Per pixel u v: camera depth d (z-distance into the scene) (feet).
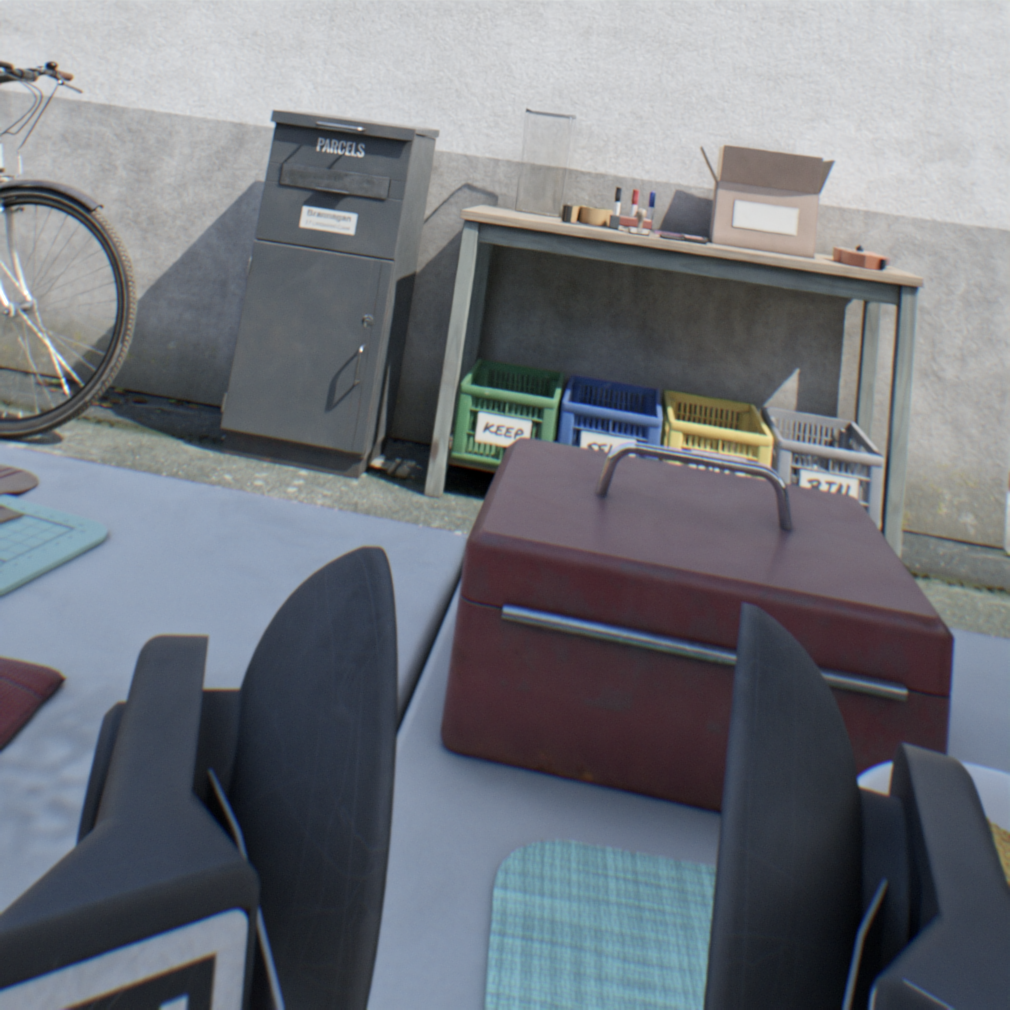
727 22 10.788
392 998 0.898
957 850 0.261
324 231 9.409
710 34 10.785
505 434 8.883
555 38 10.972
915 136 10.346
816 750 0.285
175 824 0.229
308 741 0.273
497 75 10.970
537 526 1.372
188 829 0.228
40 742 1.184
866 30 10.603
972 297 9.998
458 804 1.176
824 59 10.597
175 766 0.250
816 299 10.164
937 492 9.710
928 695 1.219
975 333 9.934
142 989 0.203
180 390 10.732
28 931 0.195
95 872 0.212
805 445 8.564
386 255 9.300
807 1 10.731
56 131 11.437
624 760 1.243
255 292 9.364
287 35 11.332
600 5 10.982
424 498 8.776
